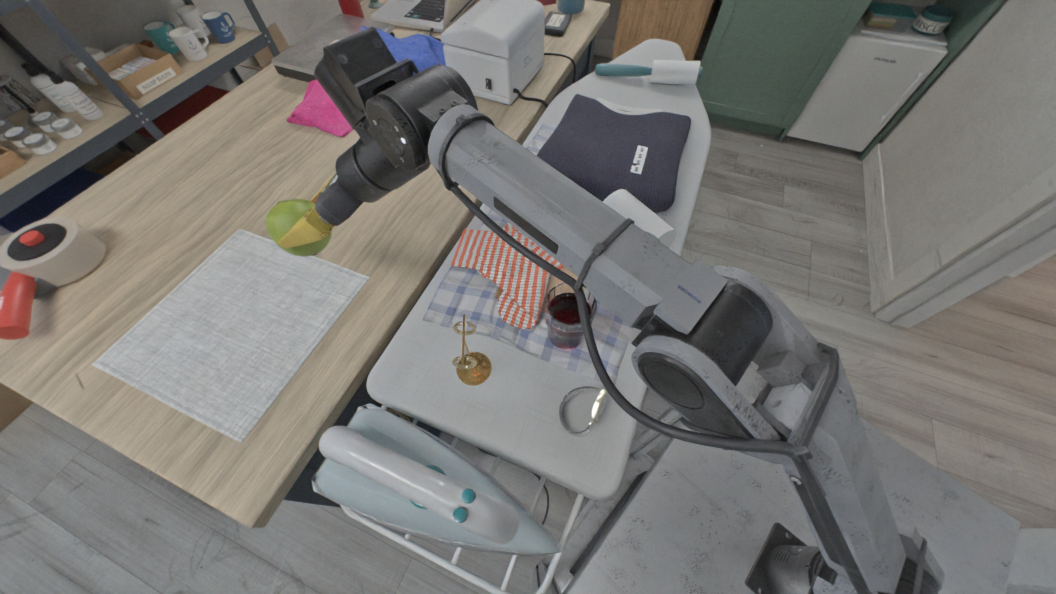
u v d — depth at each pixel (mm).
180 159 768
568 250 251
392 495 397
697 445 493
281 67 899
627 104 862
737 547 435
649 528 445
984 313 1597
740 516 451
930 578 298
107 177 741
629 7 1924
